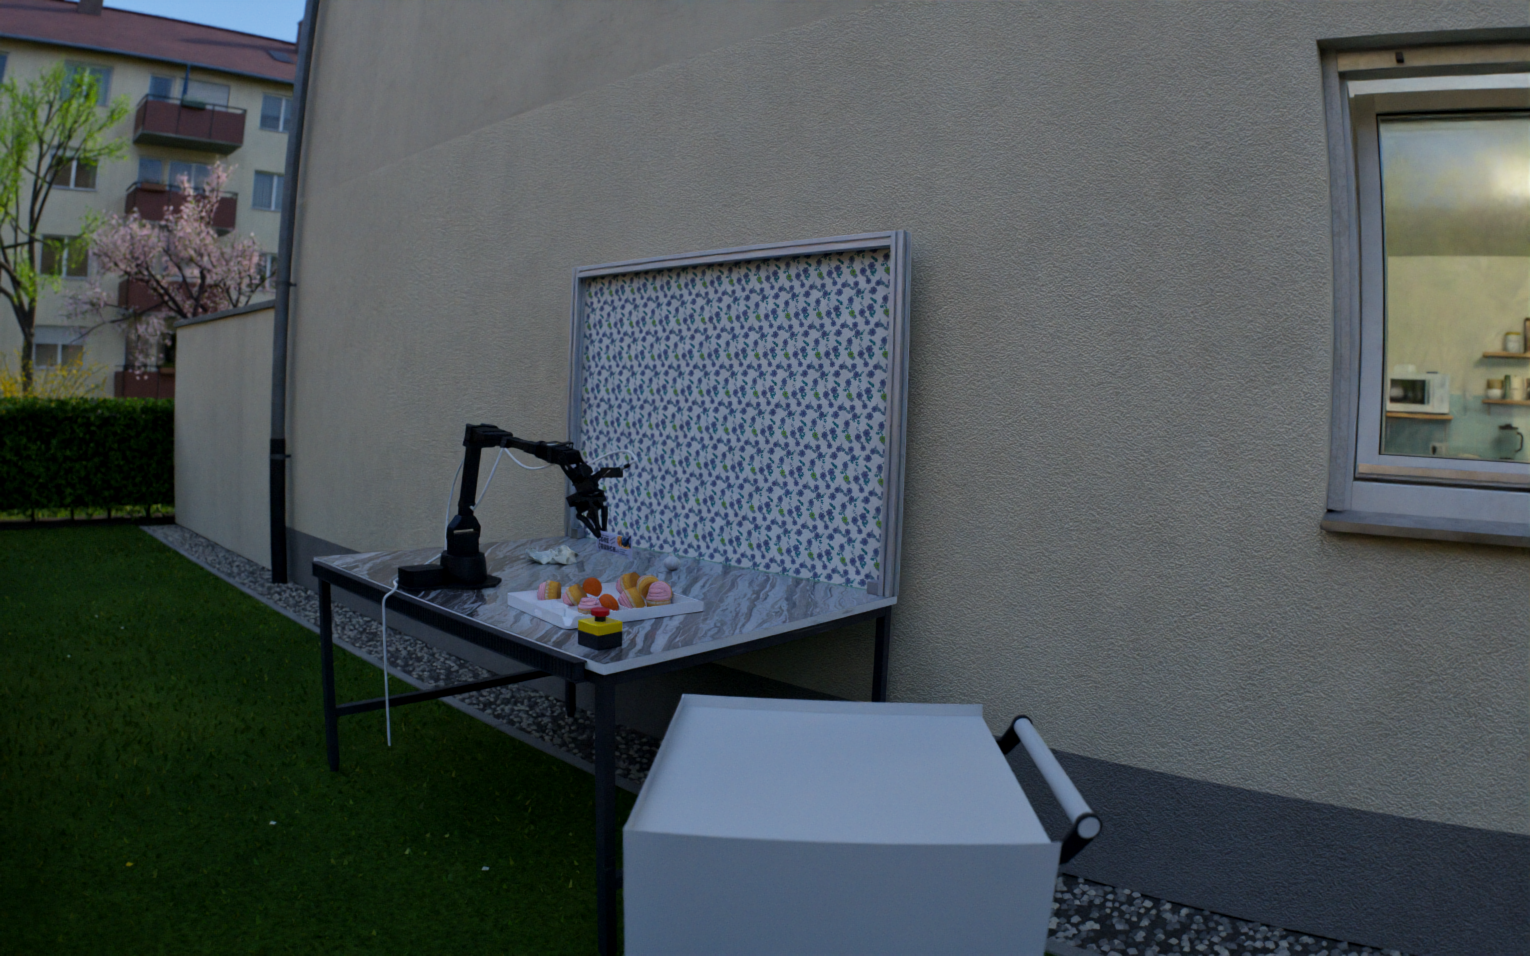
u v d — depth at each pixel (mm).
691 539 3139
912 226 2632
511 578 2652
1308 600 1915
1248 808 1985
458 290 4236
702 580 2754
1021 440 2419
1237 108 1998
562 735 3332
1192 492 2111
